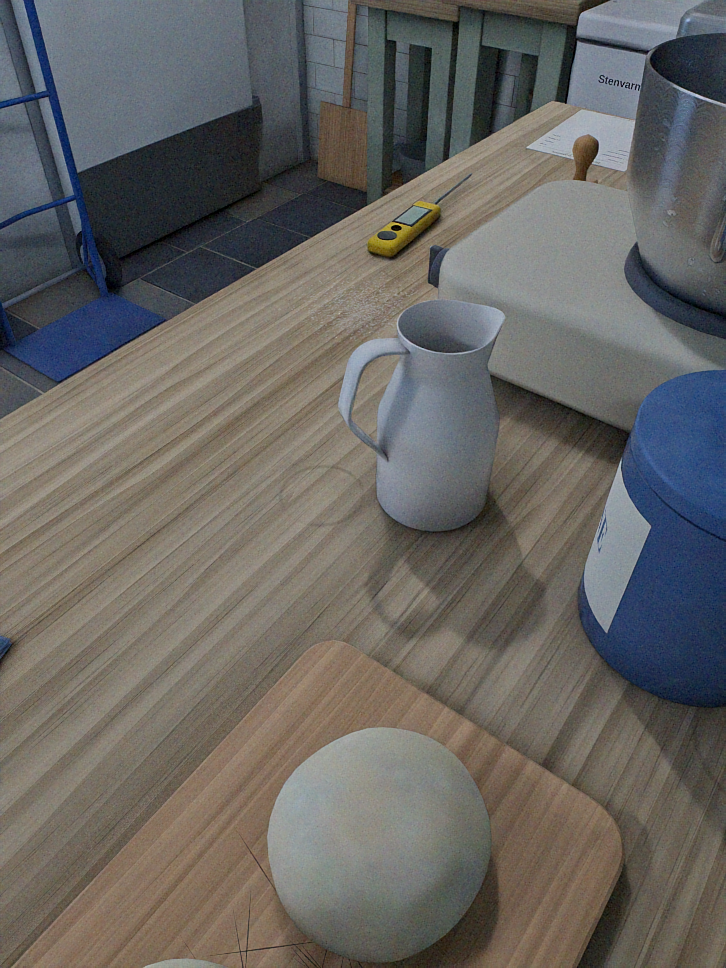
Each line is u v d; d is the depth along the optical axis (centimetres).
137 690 43.0
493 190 94.1
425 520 51.0
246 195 292.9
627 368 54.5
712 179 46.0
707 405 38.2
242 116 272.6
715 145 44.7
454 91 212.1
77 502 53.9
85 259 231.6
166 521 52.6
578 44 176.9
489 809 36.4
